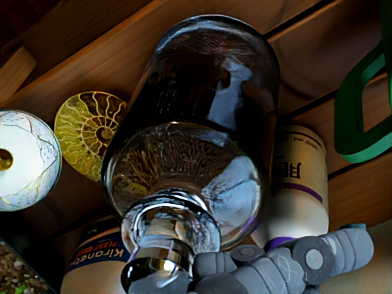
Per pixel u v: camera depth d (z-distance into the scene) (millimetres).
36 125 542
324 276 216
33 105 575
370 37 489
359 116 423
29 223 661
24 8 1167
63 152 583
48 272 651
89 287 555
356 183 568
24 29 1191
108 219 624
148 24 512
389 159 549
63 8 934
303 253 216
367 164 556
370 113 526
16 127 531
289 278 211
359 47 495
